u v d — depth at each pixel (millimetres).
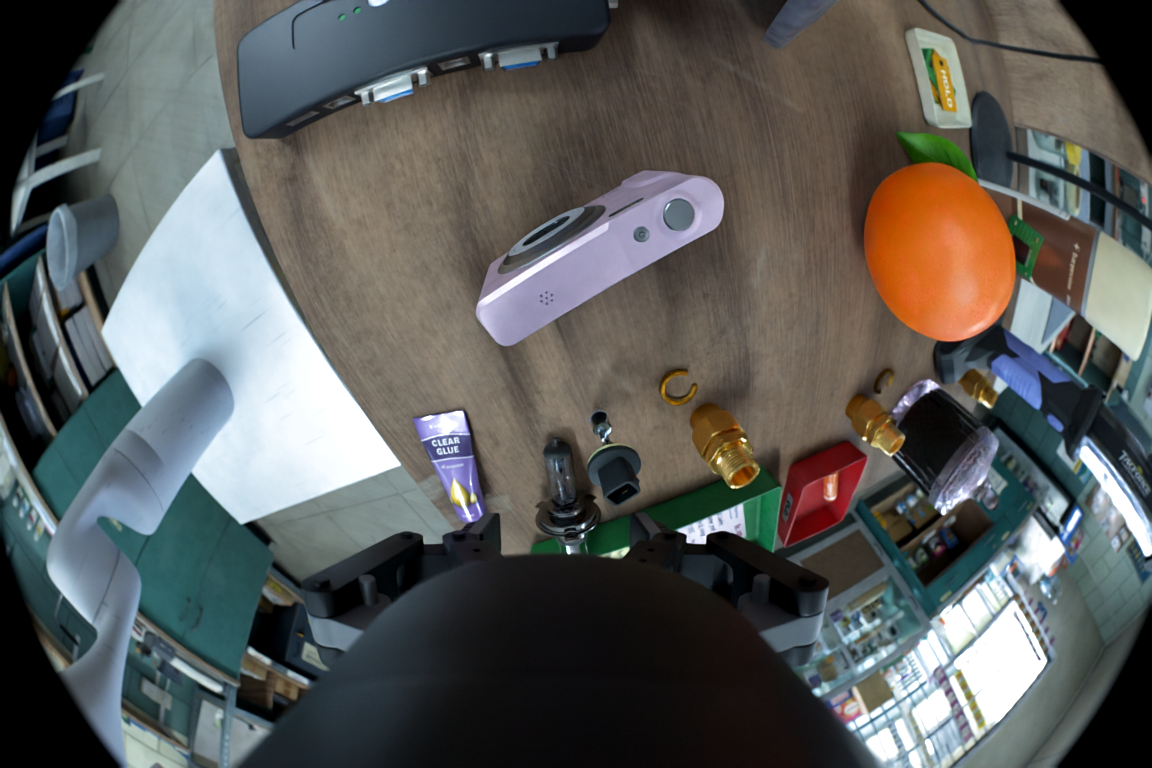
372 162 132
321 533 1291
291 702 1046
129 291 205
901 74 126
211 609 738
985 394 247
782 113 145
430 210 150
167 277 223
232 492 386
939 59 106
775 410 249
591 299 186
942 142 125
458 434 210
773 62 129
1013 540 1246
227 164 198
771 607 81
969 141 149
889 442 219
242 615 878
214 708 615
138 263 196
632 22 116
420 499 1252
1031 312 273
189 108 408
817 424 267
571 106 136
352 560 90
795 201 172
